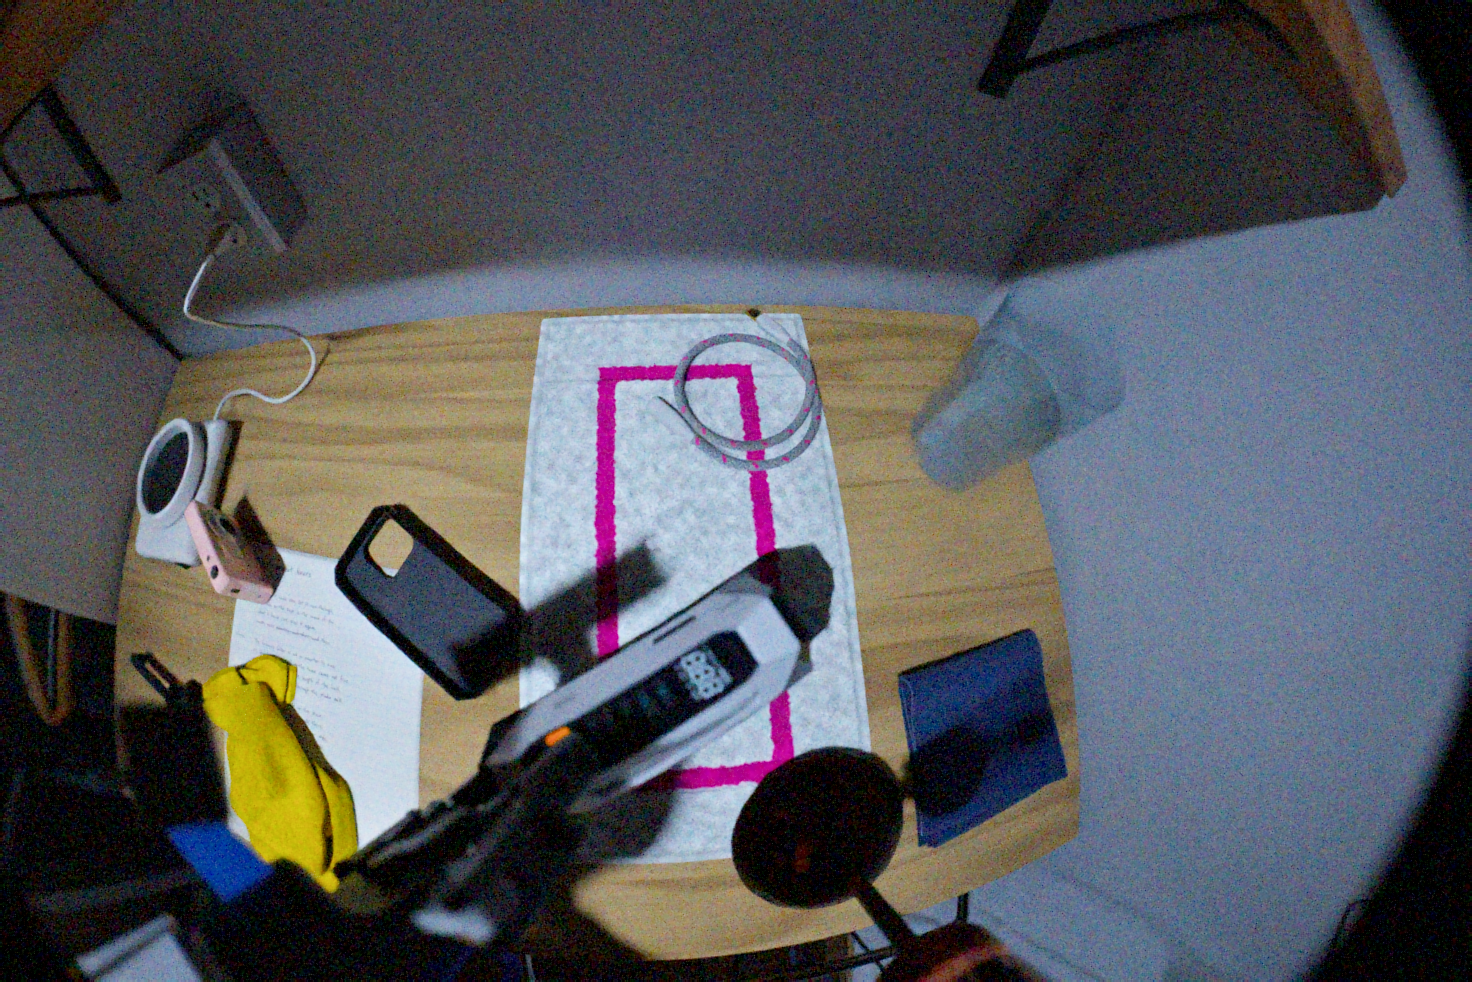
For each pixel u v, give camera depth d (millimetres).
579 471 352
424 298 404
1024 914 267
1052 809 251
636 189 325
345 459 345
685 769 269
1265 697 121
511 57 216
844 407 394
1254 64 84
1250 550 159
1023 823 249
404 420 364
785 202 343
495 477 350
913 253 394
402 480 342
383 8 163
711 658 201
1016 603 329
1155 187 211
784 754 276
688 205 343
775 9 201
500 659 289
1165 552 235
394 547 320
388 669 281
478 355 395
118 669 218
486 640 294
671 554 331
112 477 267
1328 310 93
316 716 256
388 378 380
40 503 157
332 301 381
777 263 407
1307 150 74
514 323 411
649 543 333
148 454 278
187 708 56
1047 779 250
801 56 230
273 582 294
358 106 217
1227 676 158
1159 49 155
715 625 212
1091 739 274
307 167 245
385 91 214
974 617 324
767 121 276
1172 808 164
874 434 386
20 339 123
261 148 206
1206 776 146
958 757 269
